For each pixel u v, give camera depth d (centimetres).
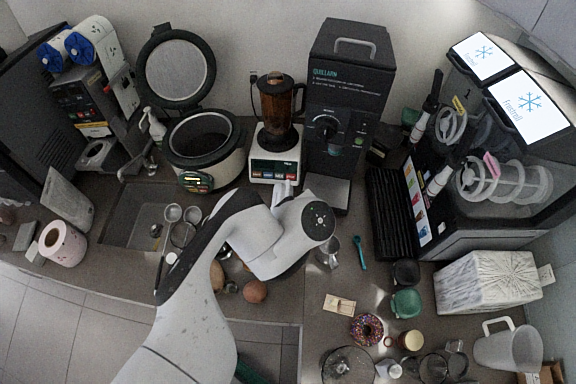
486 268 52.9
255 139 90.2
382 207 85.1
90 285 71.3
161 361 18.5
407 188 86.2
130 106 86.5
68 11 65.4
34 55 56.2
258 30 82.6
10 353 110.9
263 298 68.9
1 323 122.2
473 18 67.0
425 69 90.1
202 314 24.0
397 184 90.9
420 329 66.6
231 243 39.6
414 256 76.9
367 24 62.4
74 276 72.4
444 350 58.5
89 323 137.3
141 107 97.9
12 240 77.7
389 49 49.6
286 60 93.6
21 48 54.1
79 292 149.1
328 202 87.7
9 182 59.4
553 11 26.2
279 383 127.1
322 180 93.0
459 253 67.9
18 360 109.8
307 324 68.7
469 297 54.3
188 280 26.0
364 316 65.9
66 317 136.8
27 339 120.9
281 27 81.3
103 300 148.1
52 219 85.3
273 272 39.2
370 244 83.2
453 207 56.2
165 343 20.2
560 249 54.8
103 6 67.5
